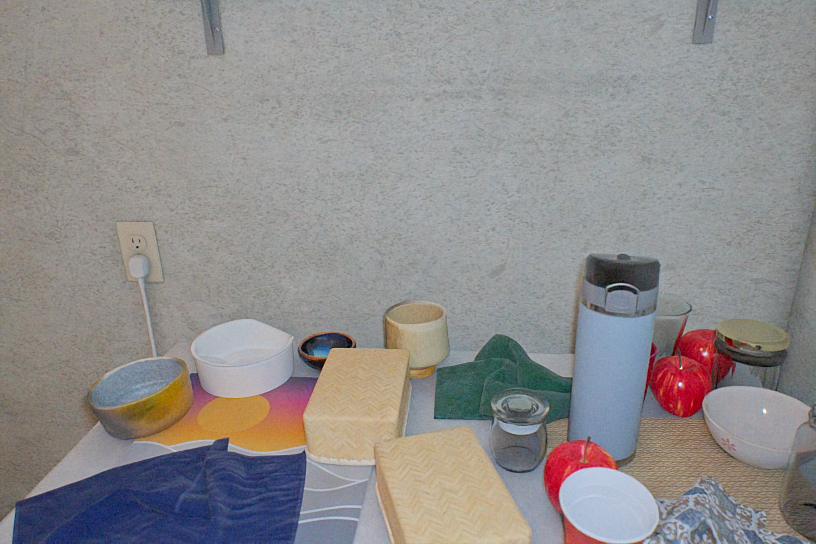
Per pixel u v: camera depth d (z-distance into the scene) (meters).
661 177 0.936
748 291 0.987
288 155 0.988
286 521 0.642
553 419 0.782
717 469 0.702
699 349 0.848
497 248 1.007
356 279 1.056
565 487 0.531
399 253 1.030
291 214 1.025
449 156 0.960
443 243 1.014
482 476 0.610
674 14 0.852
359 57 0.920
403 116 0.945
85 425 1.244
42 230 1.088
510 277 1.024
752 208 0.938
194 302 1.109
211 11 0.914
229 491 0.669
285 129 0.973
